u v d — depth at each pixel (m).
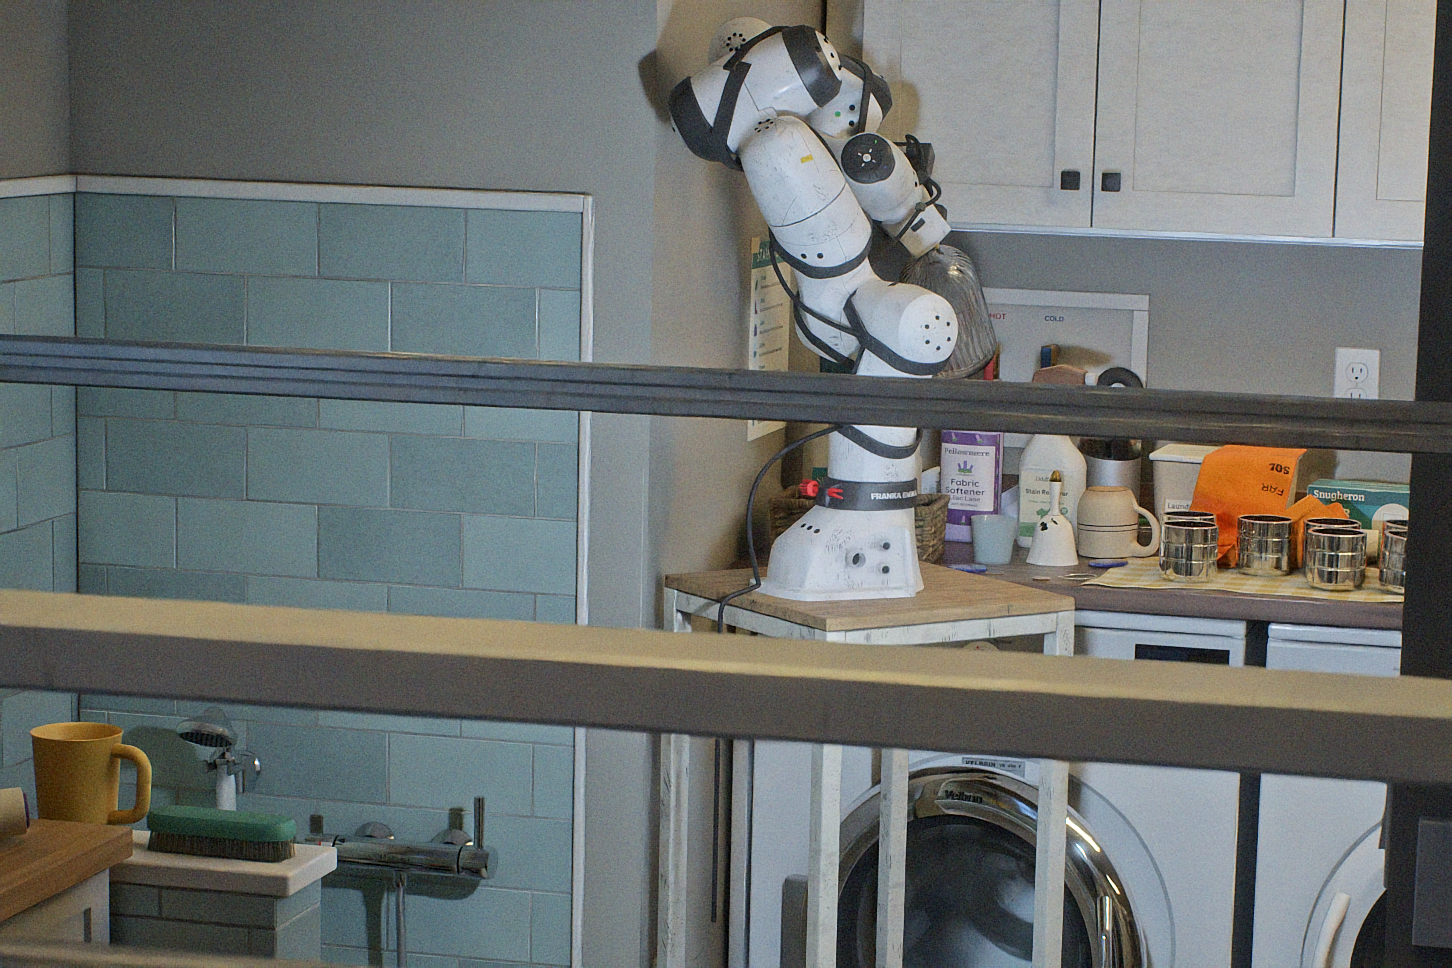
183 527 4.644
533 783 4.586
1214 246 5.425
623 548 4.515
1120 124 5.099
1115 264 5.465
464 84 4.467
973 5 5.130
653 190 4.431
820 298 4.362
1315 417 1.453
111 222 4.600
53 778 3.695
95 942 3.630
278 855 3.676
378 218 4.512
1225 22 5.049
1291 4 5.023
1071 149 5.122
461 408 4.527
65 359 1.566
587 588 4.523
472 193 4.471
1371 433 1.450
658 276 4.476
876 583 4.388
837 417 1.494
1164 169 5.103
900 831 4.752
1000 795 4.738
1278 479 5.051
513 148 4.465
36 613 0.760
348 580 4.602
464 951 4.645
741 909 4.986
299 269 4.549
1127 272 5.463
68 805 3.699
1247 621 4.769
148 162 4.585
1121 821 4.843
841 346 4.383
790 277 5.133
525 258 4.474
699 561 4.754
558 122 4.446
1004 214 5.160
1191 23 5.061
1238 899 4.873
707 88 4.281
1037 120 5.135
